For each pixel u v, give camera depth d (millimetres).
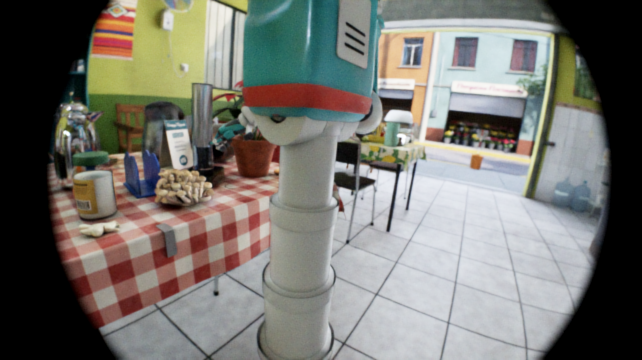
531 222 2653
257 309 1170
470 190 3878
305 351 427
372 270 1583
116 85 2285
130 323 948
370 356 967
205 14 2923
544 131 3442
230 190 636
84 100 1970
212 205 529
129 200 502
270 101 304
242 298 1230
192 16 2788
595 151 3108
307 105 282
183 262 438
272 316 417
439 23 3807
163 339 914
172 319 1027
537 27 3109
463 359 954
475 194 3663
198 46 2966
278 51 283
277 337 422
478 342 1043
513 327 1125
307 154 350
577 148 3265
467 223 2499
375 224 2290
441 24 3834
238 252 546
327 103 298
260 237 610
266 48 293
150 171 585
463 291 1421
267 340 449
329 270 444
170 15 2496
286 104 291
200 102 612
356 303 1279
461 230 2314
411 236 2111
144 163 610
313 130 324
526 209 3128
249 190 650
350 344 1022
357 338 1056
